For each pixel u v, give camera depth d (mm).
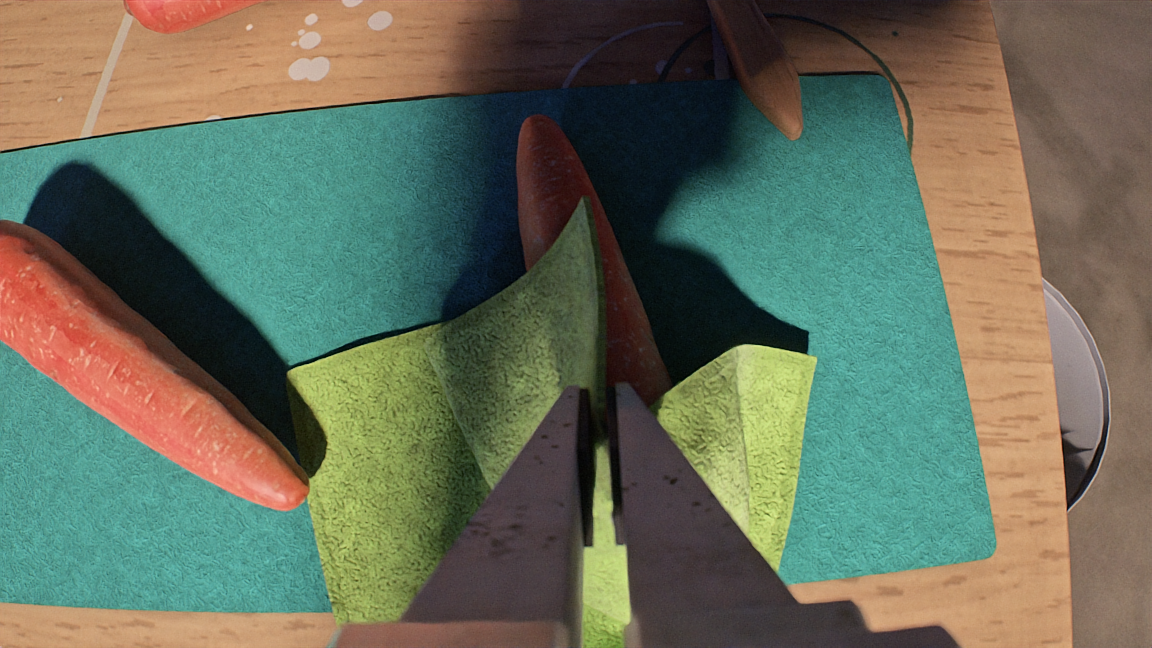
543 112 282
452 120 281
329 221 267
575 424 149
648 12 302
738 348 218
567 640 81
